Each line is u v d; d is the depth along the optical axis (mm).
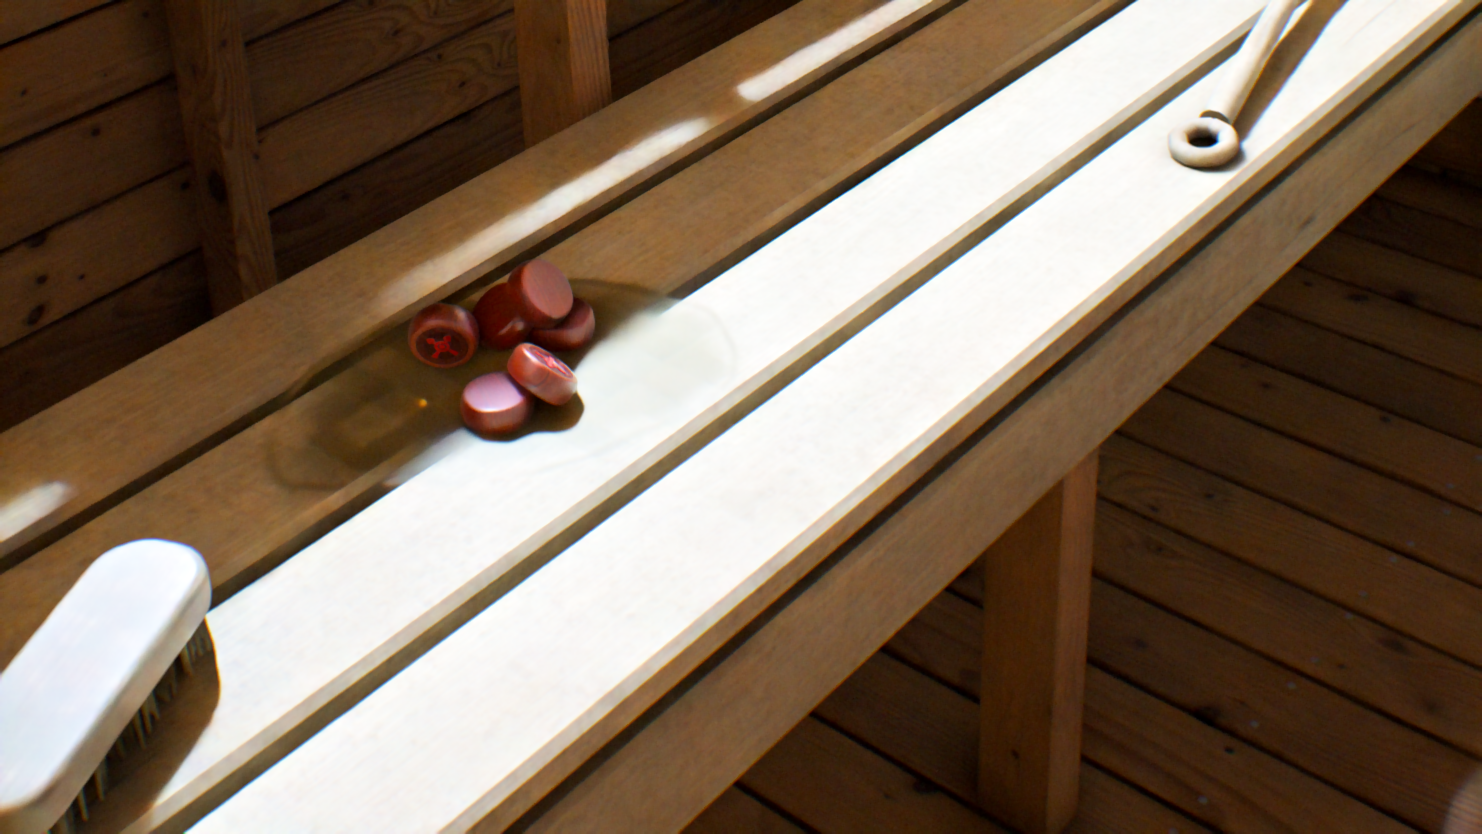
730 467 1054
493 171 1350
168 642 891
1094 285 1196
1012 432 1143
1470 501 1739
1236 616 1623
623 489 1052
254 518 1031
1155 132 1363
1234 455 1809
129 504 1046
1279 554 1688
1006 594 1361
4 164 1789
